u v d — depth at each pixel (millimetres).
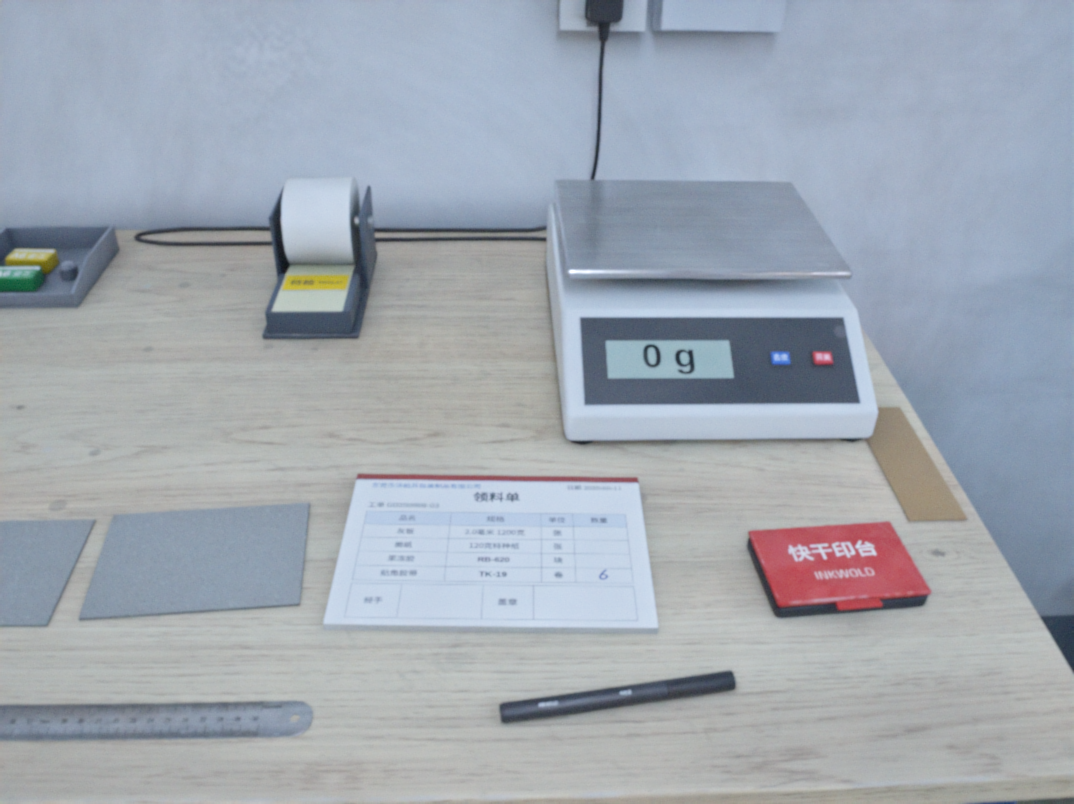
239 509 683
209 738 527
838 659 584
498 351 872
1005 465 1344
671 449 756
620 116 1034
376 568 633
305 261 936
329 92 1006
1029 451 1331
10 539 651
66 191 1055
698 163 1069
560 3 930
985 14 984
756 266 792
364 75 997
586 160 1062
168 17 954
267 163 1048
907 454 755
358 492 696
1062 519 1410
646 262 793
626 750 528
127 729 529
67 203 1063
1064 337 1222
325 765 516
